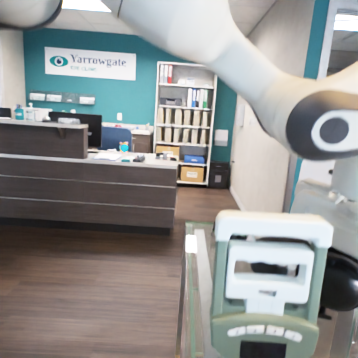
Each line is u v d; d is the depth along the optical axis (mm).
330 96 336
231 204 4396
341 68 5120
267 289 353
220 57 412
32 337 1658
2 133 2871
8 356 1528
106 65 5093
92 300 2003
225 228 339
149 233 3117
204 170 5477
